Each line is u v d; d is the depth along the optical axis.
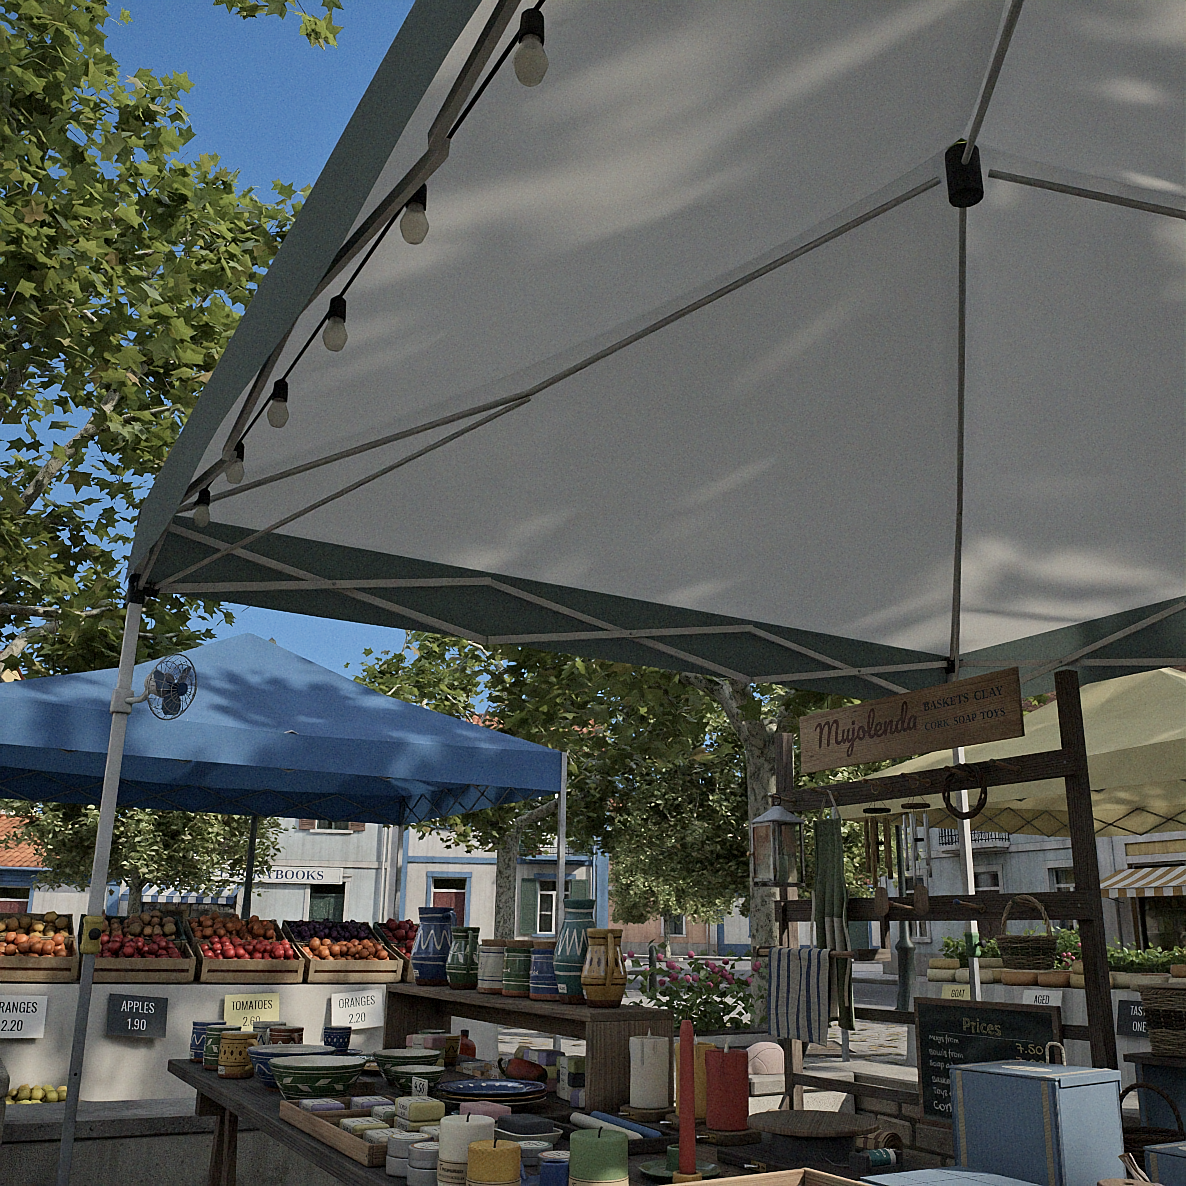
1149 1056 2.878
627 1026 2.113
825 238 2.652
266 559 3.078
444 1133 1.347
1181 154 2.107
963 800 4.202
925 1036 3.562
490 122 1.586
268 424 2.575
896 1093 3.652
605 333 2.747
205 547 3.028
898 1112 4.669
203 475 2.300
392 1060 2.330
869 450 3.240
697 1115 1.879
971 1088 1.340
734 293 2.743
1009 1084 1.299
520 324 2.373
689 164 1.860
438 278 2.020
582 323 2.538
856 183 2.326
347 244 1.532
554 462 3.034
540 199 1.826
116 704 2.776
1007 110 2.220
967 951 4.056
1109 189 2.526
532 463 3.025
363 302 2.051
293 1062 2.143
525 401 2.743
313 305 2.024
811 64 1.678
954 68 1.930
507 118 1.586
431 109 1.529
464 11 1.094
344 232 1.430
